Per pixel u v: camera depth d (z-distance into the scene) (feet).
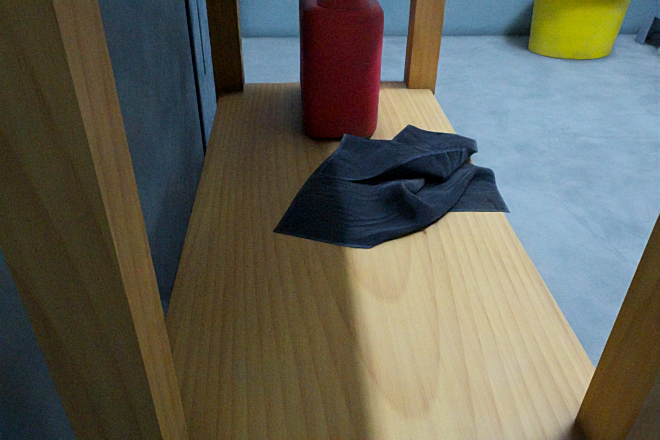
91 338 1.050
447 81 6.162
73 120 0.810
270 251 2.233
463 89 5.969
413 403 1.639
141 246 1.103
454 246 2.278
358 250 2.246
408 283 2.083
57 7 0.734
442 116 3.353
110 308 1.013
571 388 1.693
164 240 2.802
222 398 1.644
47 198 0.878
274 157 2.892
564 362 1.777
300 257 2.203
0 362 1.225
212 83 4.766
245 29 7.363
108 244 0.935
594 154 4.761
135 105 2.347
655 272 1.227
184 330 1.869
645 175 4.471
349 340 1.842
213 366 1.743
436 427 1.574
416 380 1.709
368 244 2.262
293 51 6.956
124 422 1.192
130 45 2.300
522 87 6.040
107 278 0.974
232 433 1.548
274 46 7.111
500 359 1.784
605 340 2.980
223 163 2.831
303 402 1.637
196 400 1.637
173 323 1.895
